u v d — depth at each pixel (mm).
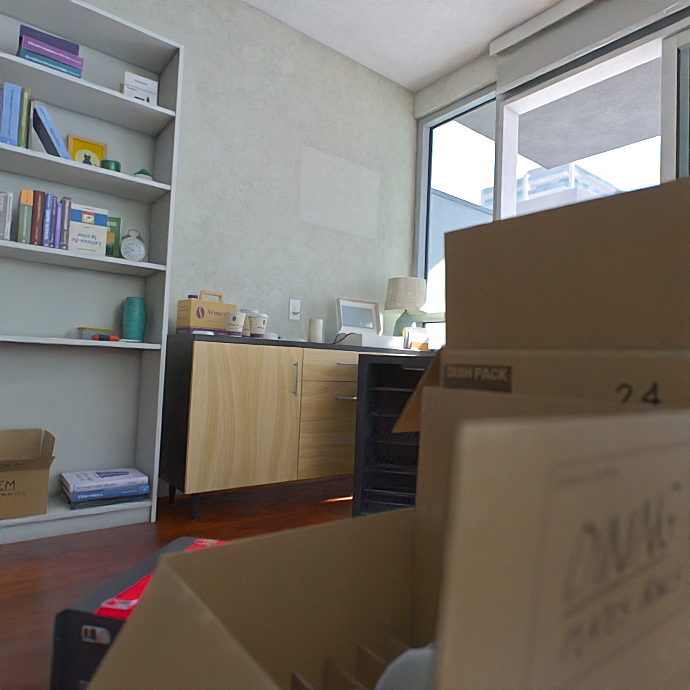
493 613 299
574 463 343
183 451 2034
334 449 2449
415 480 2389
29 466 1757
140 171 2172
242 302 2630
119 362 2210
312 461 2368
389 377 2532
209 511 2204
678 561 478
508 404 785
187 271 2448
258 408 2193
